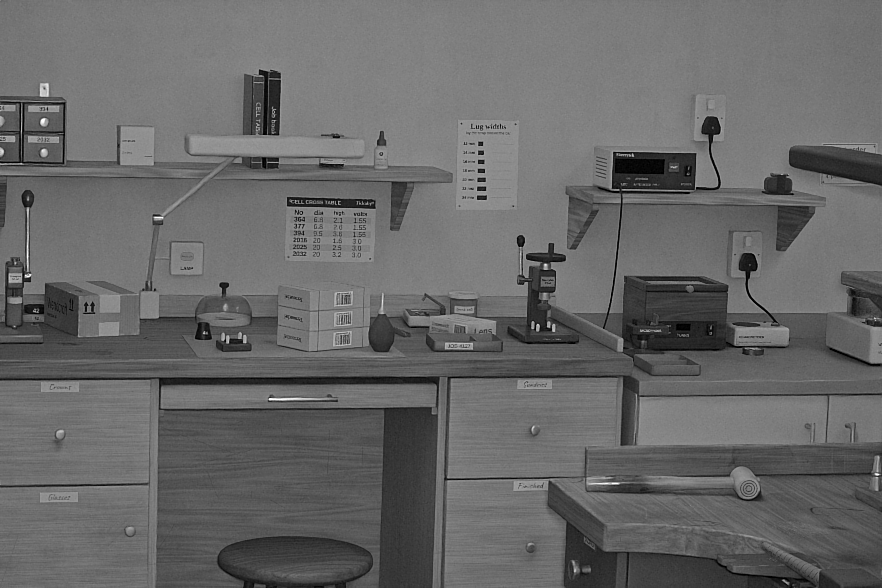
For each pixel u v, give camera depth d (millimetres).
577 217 5225
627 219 5338
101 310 4756
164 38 5040
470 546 4701
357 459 5213
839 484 3542
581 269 5329
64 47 4993
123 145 4924
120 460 4512
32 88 4989
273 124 4936
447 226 5242
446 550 4690
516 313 5269
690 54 5320
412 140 5197
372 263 5213
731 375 4839
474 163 5235
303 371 4560
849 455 3619
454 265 5258
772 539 3153
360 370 4586
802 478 3579
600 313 5319
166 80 5053
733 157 5377
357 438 5206
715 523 3241
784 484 3528
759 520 3270
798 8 5365
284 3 5090
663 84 5315
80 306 4733
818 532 3205
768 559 3039
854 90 5424
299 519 5200
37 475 4478
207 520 5152
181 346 4664
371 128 5172
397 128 5185
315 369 4565
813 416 4836
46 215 5032
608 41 5271
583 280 5333
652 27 5290
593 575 3381
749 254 5357
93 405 4485
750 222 5408
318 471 5195
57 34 4986
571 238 5272
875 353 5020
